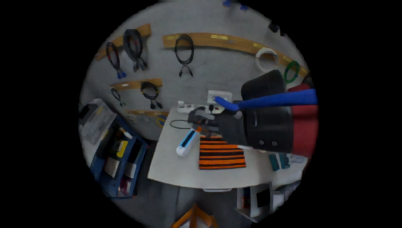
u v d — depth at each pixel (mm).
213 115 151
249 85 81
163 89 522
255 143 86
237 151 400
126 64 368
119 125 1053
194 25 241
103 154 673
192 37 271
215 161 371
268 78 61
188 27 248
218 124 137
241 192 770
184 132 482
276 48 239
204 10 184
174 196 820
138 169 911
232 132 113
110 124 544
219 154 394
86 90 434
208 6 167
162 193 829
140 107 679
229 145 425
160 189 863
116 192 445
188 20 223
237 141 113
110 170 579
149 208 651
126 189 651
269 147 72
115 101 633
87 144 367
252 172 324
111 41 216
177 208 712
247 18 179
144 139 1322
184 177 324
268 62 309
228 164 359
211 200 797
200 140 446
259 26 190
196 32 253
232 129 112
